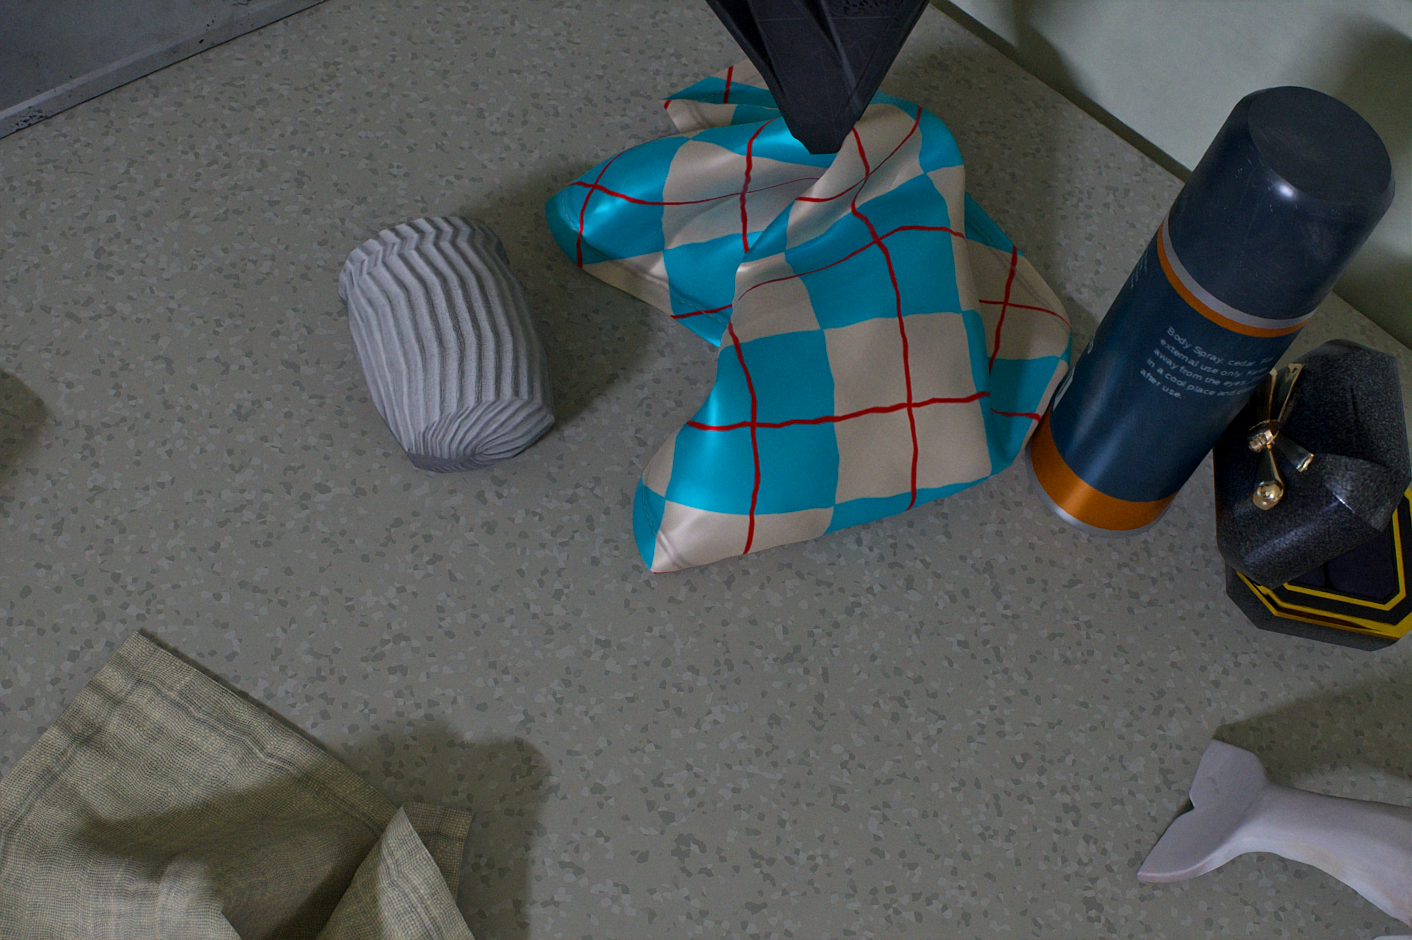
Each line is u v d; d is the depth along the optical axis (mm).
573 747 459
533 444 493
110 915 394
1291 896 478
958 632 502
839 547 509
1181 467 501
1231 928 469
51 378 485
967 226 585
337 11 582
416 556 480
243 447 486
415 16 588
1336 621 511
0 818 414
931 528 519
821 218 510
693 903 443
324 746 445
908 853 463
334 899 419
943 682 492
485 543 486
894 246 499
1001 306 566
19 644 441
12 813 415
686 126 571
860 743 477
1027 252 587
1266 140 416
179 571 462
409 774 446
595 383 522
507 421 474
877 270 495
